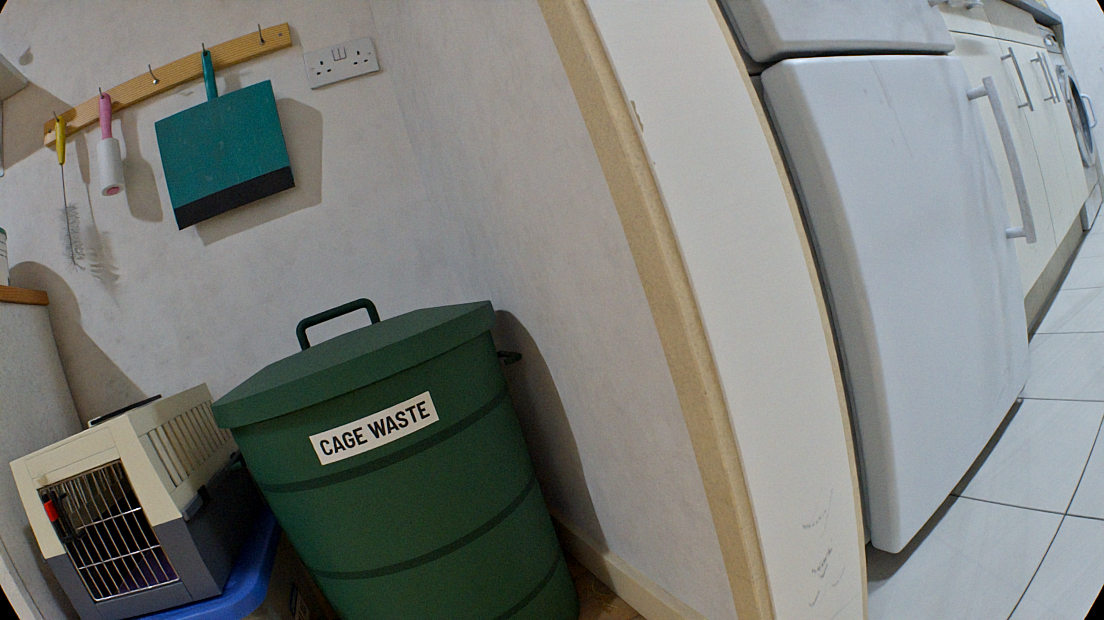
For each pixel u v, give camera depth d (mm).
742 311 390
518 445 712
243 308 891
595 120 384
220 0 871
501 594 615
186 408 673
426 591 574
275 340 911
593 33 363
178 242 846
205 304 863
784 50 496
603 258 482
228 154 842
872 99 540
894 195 540
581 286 543
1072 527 401
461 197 818
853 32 541
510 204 641
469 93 638
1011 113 873
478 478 621
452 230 936
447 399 608
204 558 501
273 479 566
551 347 684
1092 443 501
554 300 620
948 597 451
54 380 673
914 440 539
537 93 481
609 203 439
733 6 513
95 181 773
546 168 521
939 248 577
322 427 541
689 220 377
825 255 536
